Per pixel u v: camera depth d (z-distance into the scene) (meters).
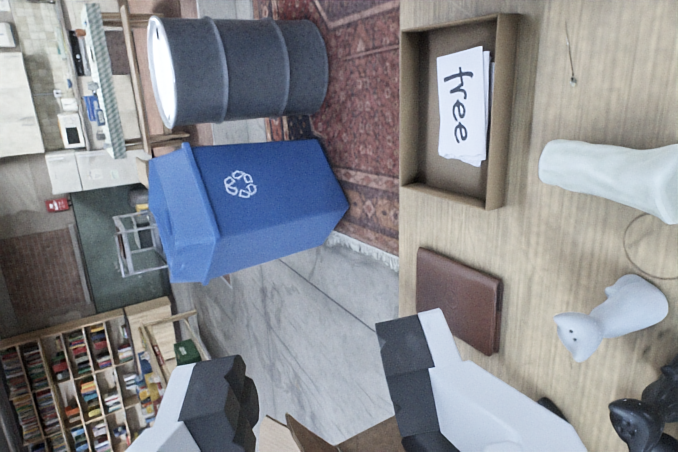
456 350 0.083
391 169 1.873
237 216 1.937
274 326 3.574
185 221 1.854
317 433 3.202
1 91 6.094
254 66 1.968
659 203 0.325
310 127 2.417
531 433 0.065
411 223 0.663
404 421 0.088
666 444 0.373
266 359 3.931
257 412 0.103
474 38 0.499
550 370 0.499
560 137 0.438
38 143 6.446
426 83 0.577
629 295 0.376
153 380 5.391
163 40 1.897
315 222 2.181
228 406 0.087
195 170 1.955
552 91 0.437
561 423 0.065
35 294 7.173
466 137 0.529
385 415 2.312
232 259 2.137
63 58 6.321
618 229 0.407
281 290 3.283
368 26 1.826
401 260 0.702
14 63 6.095
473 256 0.568
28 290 7.110
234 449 0.090
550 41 0.429
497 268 0.538
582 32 0.402
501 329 0.550
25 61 6.409
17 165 6.656
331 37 2.075
